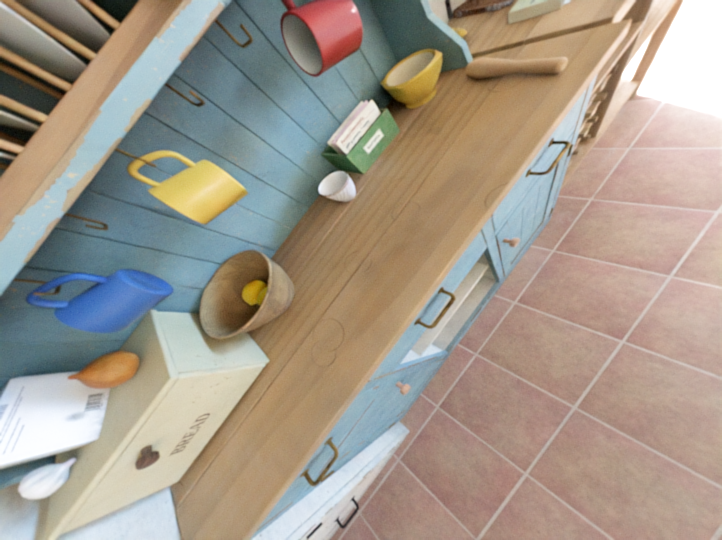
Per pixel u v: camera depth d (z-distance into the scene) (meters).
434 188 0.457
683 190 0.904
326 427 0.378
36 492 0.343
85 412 0.391
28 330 0.397
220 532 0.399
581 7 0.449
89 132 0.188
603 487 0.726
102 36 0.213
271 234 0.615
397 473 1.014
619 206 0.987
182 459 0.450
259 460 0.416
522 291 1.046
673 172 0.941
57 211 0.197
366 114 0.516
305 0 0.426
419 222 0.443
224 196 0.323
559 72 0.417
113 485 0.372
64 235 0.371
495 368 0.984
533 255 1.079
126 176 0.385
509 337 1.002
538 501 0.782
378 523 0.979
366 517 1.009
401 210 0.481
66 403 0.384
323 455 0.509
